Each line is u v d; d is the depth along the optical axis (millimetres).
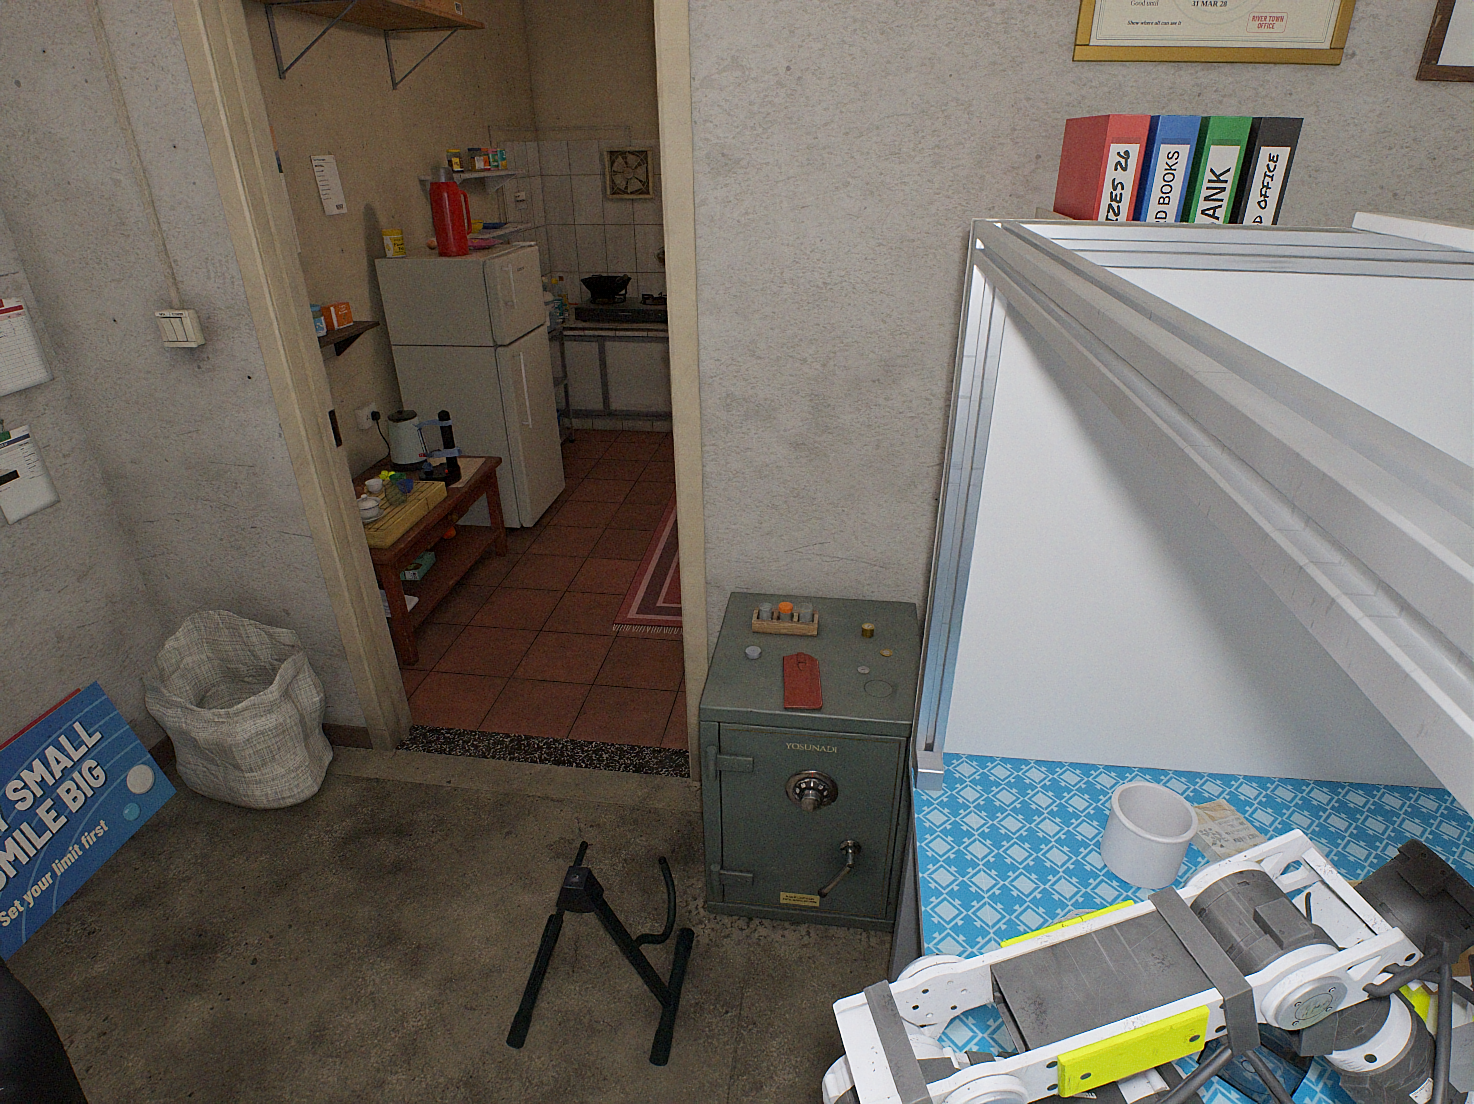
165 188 1714
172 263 1793
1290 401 253
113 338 1903
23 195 1763
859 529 1874
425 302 3292
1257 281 801
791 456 1813
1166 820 954
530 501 3686
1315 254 755
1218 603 972
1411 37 1303
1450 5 1264
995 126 1457
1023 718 1090
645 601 3192
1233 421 241
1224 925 431
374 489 2890
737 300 1668
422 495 2886
